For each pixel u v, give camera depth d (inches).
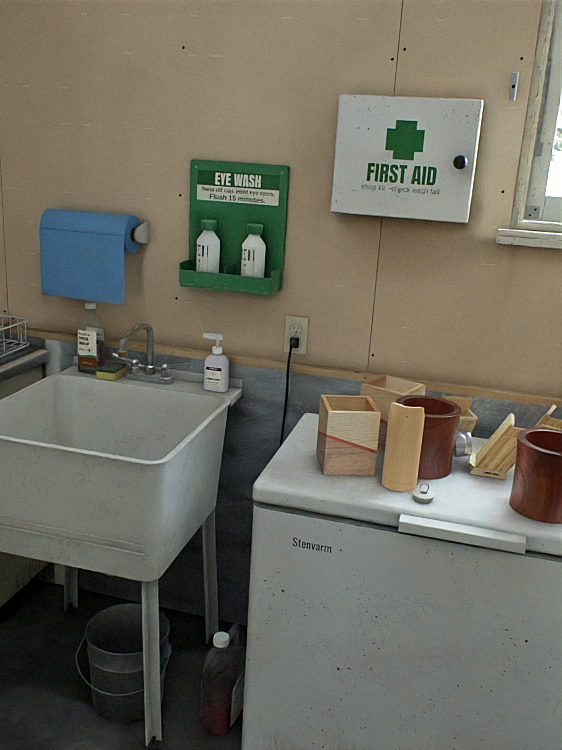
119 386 89.89
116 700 81.65
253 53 80.80
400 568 64.85
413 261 82.36
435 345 84.26
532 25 73.13
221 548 97.83
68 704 84.80
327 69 79.25
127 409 90.27
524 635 63.49
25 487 73.18
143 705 82.79
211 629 96.41
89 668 90.70
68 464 70.80
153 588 75.47
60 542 74.36
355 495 65.09
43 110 88.96
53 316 96.32
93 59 85.66
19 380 92.19
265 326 89.02
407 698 68.27
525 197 79.24
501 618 63.62
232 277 84.26
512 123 75.97
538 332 80.91
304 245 85.09
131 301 92.79
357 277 84.49
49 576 106.82
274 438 91.44
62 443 93.12
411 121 73.82
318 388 88.13
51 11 85.42
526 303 80.42
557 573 61.20
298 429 79.42
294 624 69.31
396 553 64.56
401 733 69.49
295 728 72.56
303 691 71.12
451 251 81.00
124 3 82.99
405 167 75.15
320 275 85.56
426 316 83.64
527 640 63.54
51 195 91.72
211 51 81.92
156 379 89.94
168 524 73.32
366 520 64.41
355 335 86.40
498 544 60.28
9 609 100.91
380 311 84.86
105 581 104.39
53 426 91.31
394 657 67.45
